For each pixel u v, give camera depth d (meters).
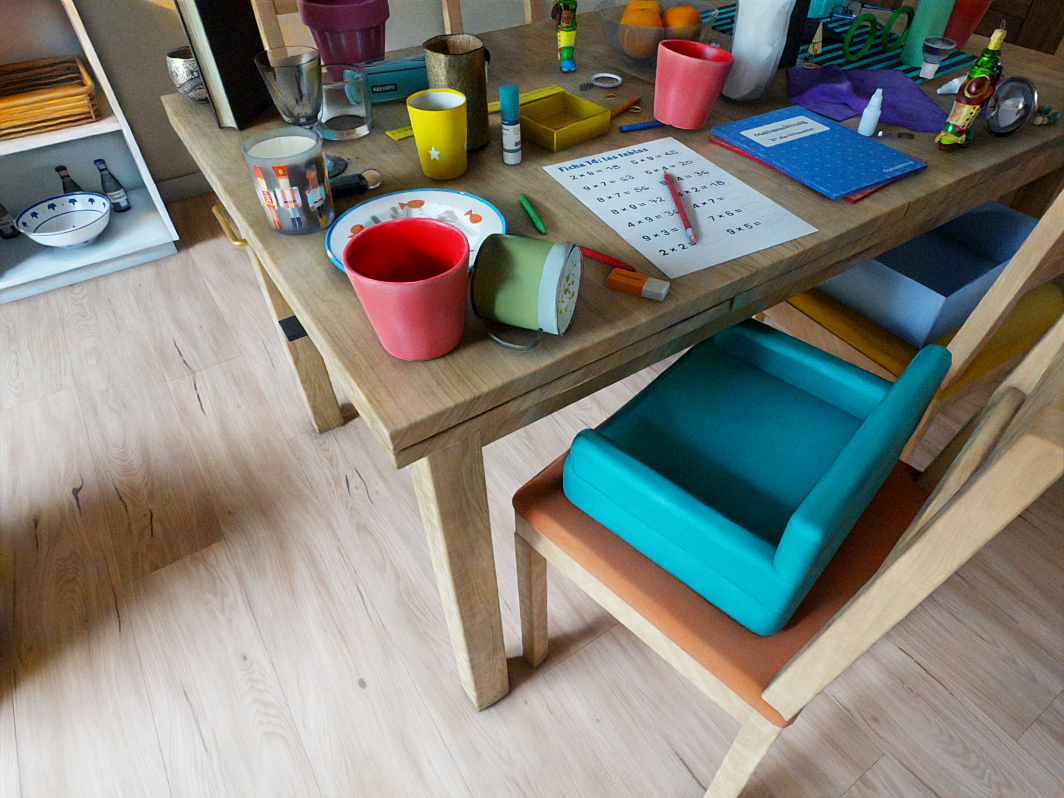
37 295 1.956
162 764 1.051
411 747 1.068
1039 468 0.344
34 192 2.111
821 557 0.604
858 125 0.986
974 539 0.394
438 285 0.540
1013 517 0.370
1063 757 1.056
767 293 0.758
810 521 0.560
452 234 0.593
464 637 0.914
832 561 0.771
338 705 1.116
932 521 0.423
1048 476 0.343
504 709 1.110
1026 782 1.031
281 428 1.572
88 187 2.185
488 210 0.772
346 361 0.607
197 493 1.434
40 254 1.972
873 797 1.017
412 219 0.601
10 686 1.139
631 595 0.748
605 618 1.227
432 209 0.786
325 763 1.052
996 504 0.372
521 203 0.812
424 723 1.095
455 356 0.612
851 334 1.092
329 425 1.554
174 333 1.828
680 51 0.967
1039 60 1.191
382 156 0.913
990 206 1.185
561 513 0.819
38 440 1.545
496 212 0.767
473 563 0.811
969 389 1.081
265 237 0.762
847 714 1.104
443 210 0.784
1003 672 1.154
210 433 1.560
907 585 0.450
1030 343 1.075
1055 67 1.165
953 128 0.896
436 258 0.620
